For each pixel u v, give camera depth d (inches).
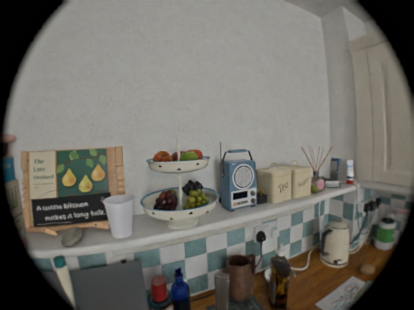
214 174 31.53
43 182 19.87
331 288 28.47
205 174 30.86
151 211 19.69
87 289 18.88
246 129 33.81
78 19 22.29
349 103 38.47
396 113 28.93
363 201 38.36
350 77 37.56
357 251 37.89
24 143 20.51
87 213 21.15
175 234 21.12
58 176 20.68
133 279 21.50
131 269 23.48
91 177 22.19
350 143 38.96
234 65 32.37
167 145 28.19
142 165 26.84
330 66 41.80
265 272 32.94
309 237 41.81
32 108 20.77
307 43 39.95
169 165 19.69
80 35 22.64
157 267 27.81
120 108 25.37
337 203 42.11
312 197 31.04
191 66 29.26
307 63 39.95
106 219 21.87
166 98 27.88
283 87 37.09
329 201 44.17
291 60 37.89
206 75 30.33
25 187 19.73
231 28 31.91
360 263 33.42
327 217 44.32
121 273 22.53
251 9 33.55
